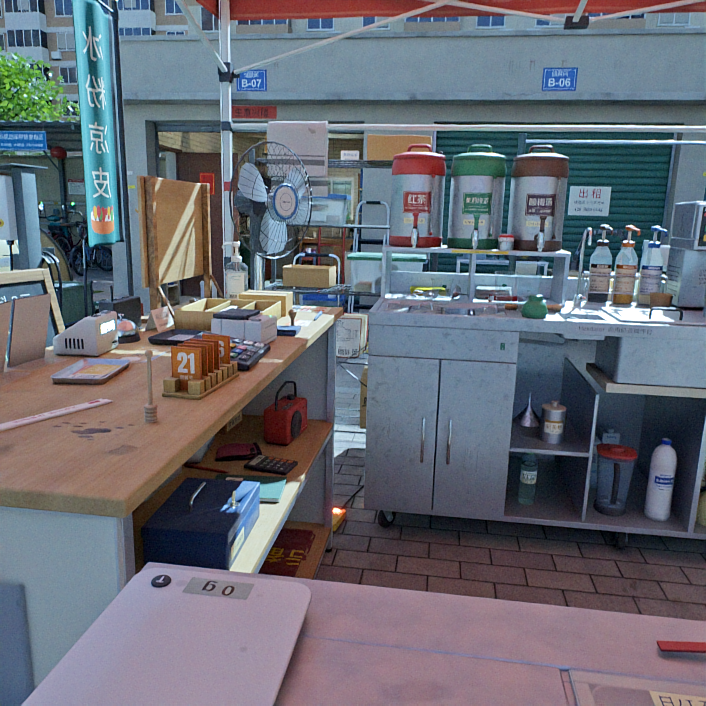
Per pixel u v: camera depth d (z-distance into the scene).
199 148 9.225
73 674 0.456
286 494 1.612
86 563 0.726
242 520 1.337
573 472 2.457
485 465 2.255
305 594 0.559
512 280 2.717
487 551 2.318
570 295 2.695
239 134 10.751
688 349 2.081
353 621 0.552
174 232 1.871
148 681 0.451
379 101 6.418
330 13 2.628
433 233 2.512
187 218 1.959
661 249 3.276
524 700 0.466
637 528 2.240
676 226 2.520
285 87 6.729
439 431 2.253
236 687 0.448
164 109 6.966
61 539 0.724
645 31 6.102
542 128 2.561
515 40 6.311
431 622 0.553
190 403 1.031
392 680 0.483
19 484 0.714
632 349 2.107
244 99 6.510
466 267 7.026
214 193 8.612
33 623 0.756
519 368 2.795
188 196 1.958
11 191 3.439
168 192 1.816
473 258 2.463
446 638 0.533
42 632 0.757
